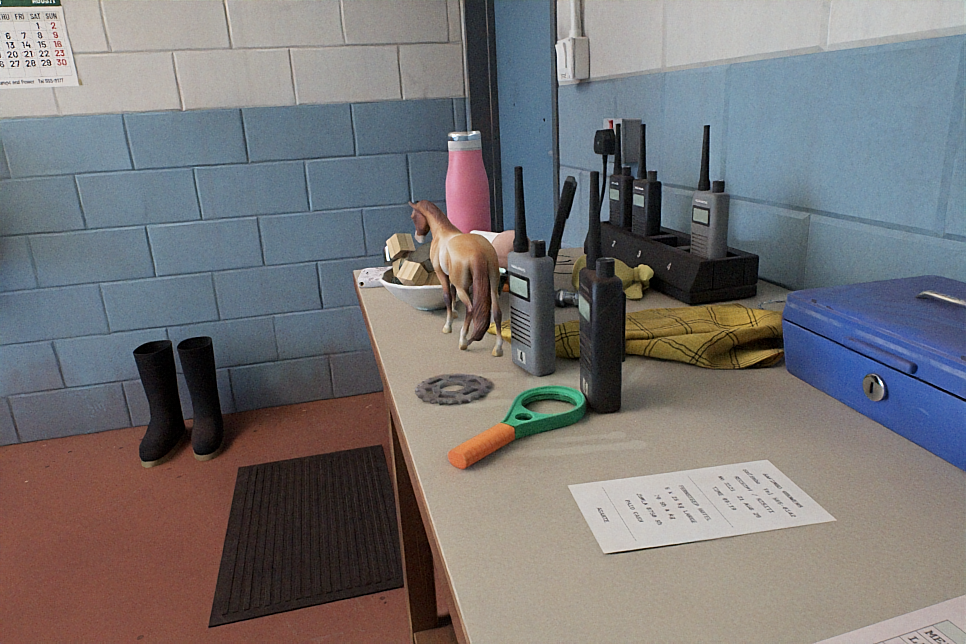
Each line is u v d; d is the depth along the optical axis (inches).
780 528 16.30
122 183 97.15
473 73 101.87
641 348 27.16
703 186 34.59
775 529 16.27
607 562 15.44
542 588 14.71
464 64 104.45
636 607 14.02
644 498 17.80
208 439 95.95
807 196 35.11
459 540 16.50
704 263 33.39
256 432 103.54
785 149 36.29
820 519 16.55
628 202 43.37
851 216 32.44
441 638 50.65
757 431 21.09
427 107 104.77
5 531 81.17
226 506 84.03
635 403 23.48
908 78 28.44
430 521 17.52
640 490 18.17
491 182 107.28
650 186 39.72
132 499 86.71
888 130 29.73
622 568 15.21
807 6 33.46
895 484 17.89
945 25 26.51
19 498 88.33
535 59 85.22
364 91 101.82
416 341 30.98
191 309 104.46
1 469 96.20
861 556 15.20
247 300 106.19
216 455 96.57
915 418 19.49
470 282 27.81
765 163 38.02
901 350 19.63
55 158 94.23
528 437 21.46
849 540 15.76
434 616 51.63
